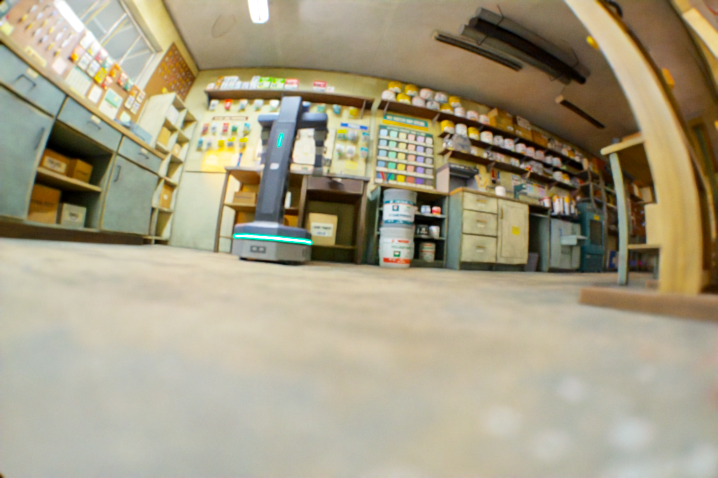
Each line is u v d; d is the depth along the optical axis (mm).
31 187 452
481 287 884
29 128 323
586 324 299
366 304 487
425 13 1697
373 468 76
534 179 3360
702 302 157
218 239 2043
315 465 75
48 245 518
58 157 647
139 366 118
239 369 162
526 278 1454
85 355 94
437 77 2823
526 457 69
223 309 326
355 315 389
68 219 831
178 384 116
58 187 838
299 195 2705
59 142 697
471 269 2397
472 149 2926
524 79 2428
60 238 736
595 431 69
